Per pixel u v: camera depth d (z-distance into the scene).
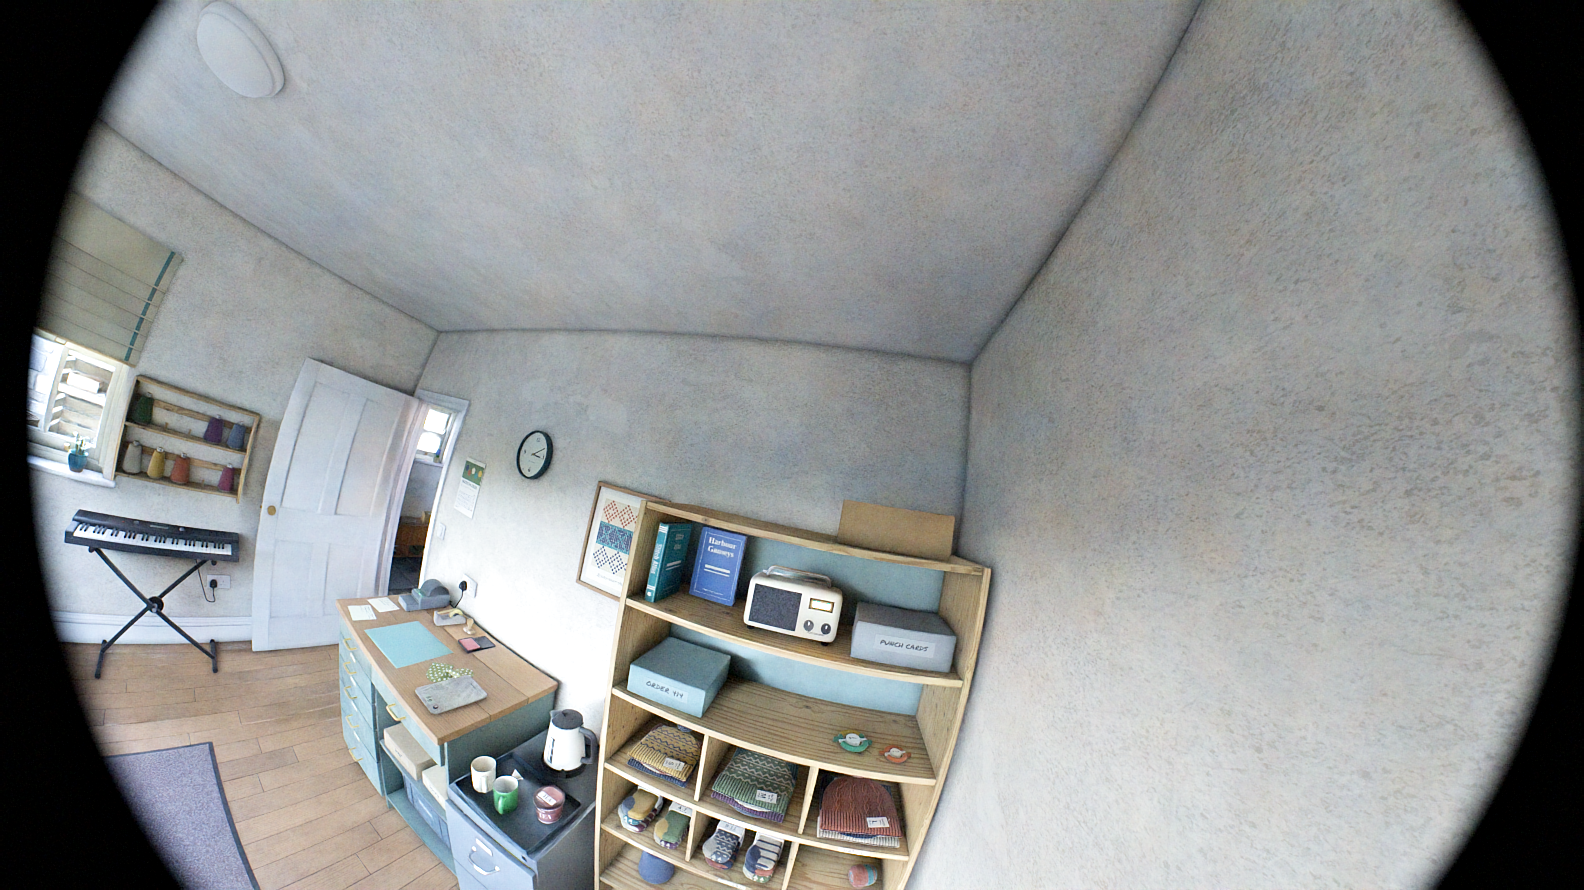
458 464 1.413
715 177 0.600
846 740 0.684
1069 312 0.533
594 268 0.973
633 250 0.868
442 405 1.579
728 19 0.296
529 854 0.377
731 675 0.947
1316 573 0.096
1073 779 0.257
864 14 0.276
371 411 1.311
